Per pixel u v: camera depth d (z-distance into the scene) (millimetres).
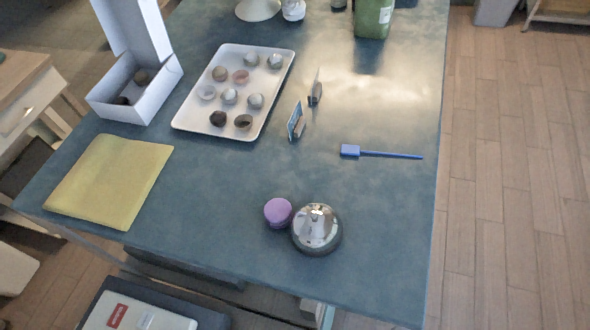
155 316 738
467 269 1691
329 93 688
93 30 3407
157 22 662
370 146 601
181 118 688
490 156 2054
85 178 617
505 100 2295
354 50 759
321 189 562
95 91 693
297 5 809
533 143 2073
